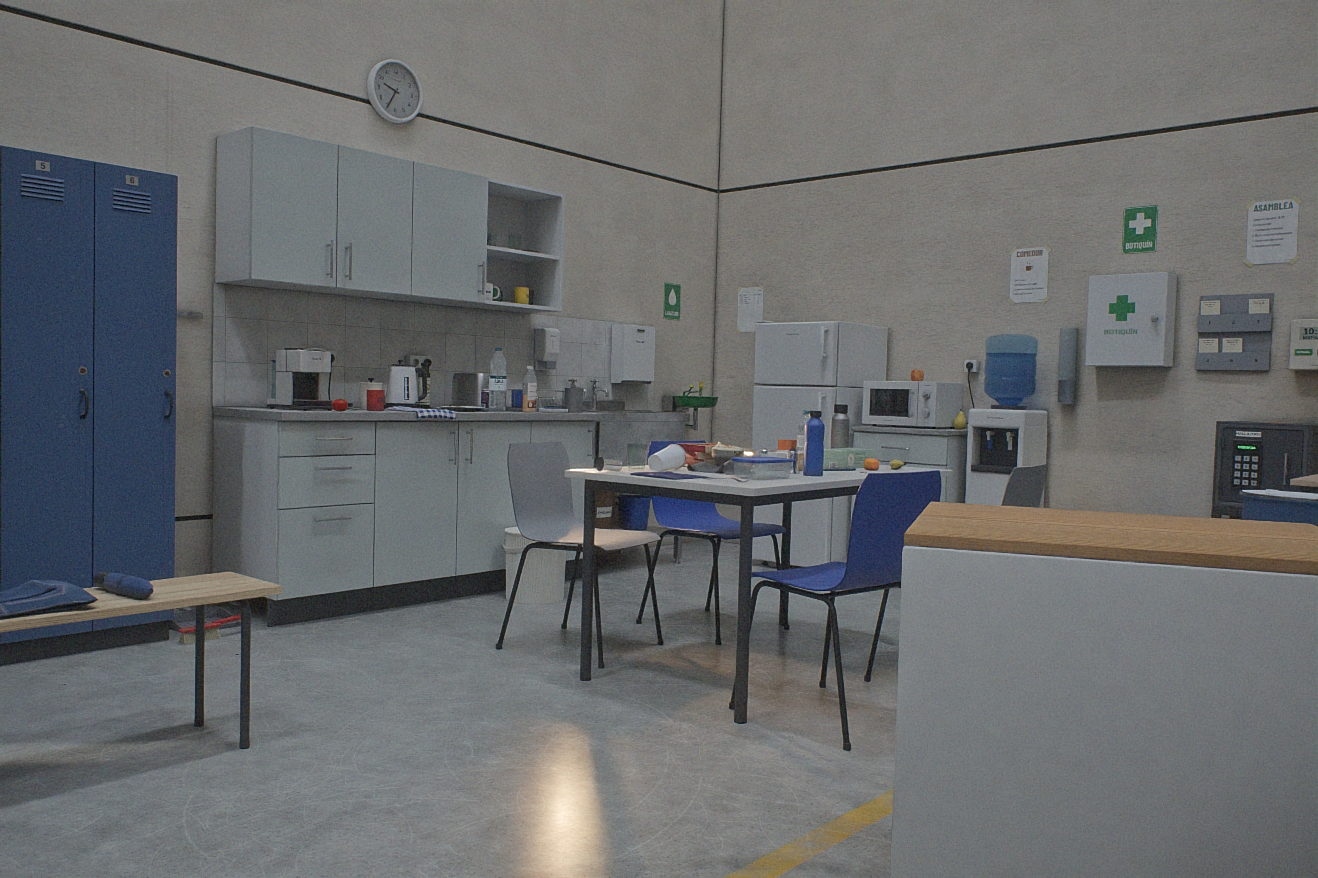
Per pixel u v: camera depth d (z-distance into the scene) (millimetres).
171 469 4038
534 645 4163
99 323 3819
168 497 4034
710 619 4733
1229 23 5075
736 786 2724
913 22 6201
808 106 6702
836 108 6563
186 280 4541
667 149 6796
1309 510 3718
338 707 3296
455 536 4950
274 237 4479
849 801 2644
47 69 4100
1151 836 1707
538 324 6036
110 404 3861
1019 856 1776
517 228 5872
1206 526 2066
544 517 4232
